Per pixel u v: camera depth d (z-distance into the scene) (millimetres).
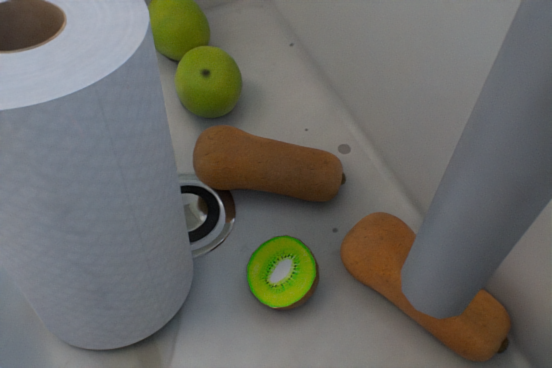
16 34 276
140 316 367
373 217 397
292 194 448
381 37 428
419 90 402
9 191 248
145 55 252
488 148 133
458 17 338
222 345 398
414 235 396
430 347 394
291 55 580
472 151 139
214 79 473
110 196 272
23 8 268
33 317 414
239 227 456
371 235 385
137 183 283
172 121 528
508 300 384
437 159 409
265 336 401
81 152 243
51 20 272
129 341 384
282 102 540
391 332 401
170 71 569
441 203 164
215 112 493
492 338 357
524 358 385
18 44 280
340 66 510
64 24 251
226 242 448
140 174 281
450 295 193
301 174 433
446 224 166
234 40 596
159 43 534
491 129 129
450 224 164
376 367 387
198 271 433
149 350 397
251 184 446
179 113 534
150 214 308
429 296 201
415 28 383
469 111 357
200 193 477
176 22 520
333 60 520
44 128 224
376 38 435
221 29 607
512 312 384
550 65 106
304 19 553
